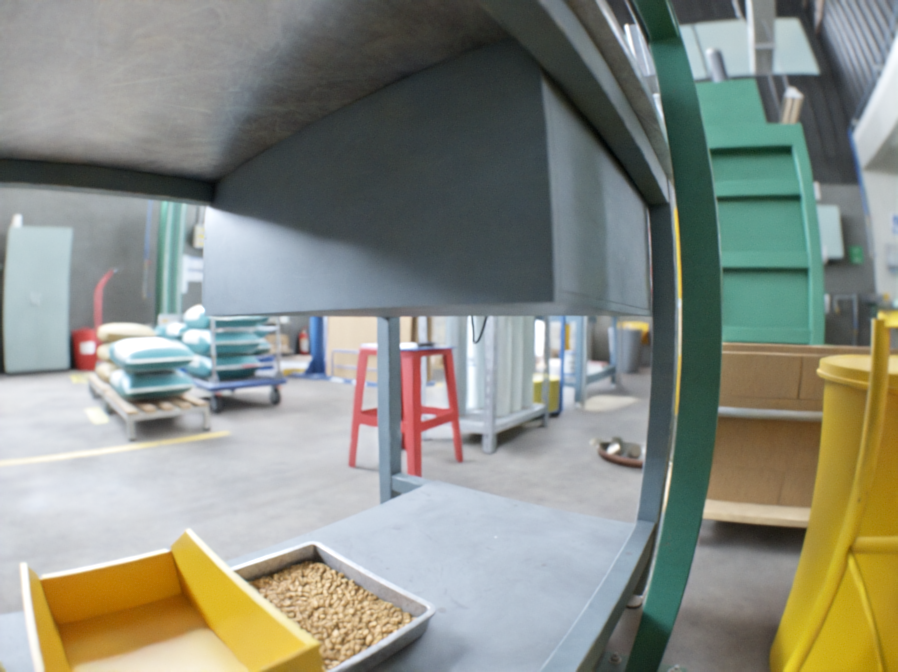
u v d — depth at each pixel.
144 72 0.310
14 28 0.161
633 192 0.567
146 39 0.259
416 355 1.488
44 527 0.783
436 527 0.766
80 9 0.185
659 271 0.656
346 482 1.453
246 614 0.324
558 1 0.237
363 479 1.489
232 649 0.372
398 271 0.405
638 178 0.536
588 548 0.652
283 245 0.531
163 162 0.555
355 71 0.379
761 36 2.904
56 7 0.168
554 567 0.602
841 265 3.495
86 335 4.215
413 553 0.666
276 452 1.765
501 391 1.969
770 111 3.871
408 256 0.397
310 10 0.272
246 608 0.321
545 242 0.312
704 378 0.411
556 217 0.313
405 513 0.829
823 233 3.440
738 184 1.362
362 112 0.434
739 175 1.390
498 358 1.963
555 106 0.322
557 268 0.314
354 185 0.442
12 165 0.387
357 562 0.630
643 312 0.605
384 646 0.384
